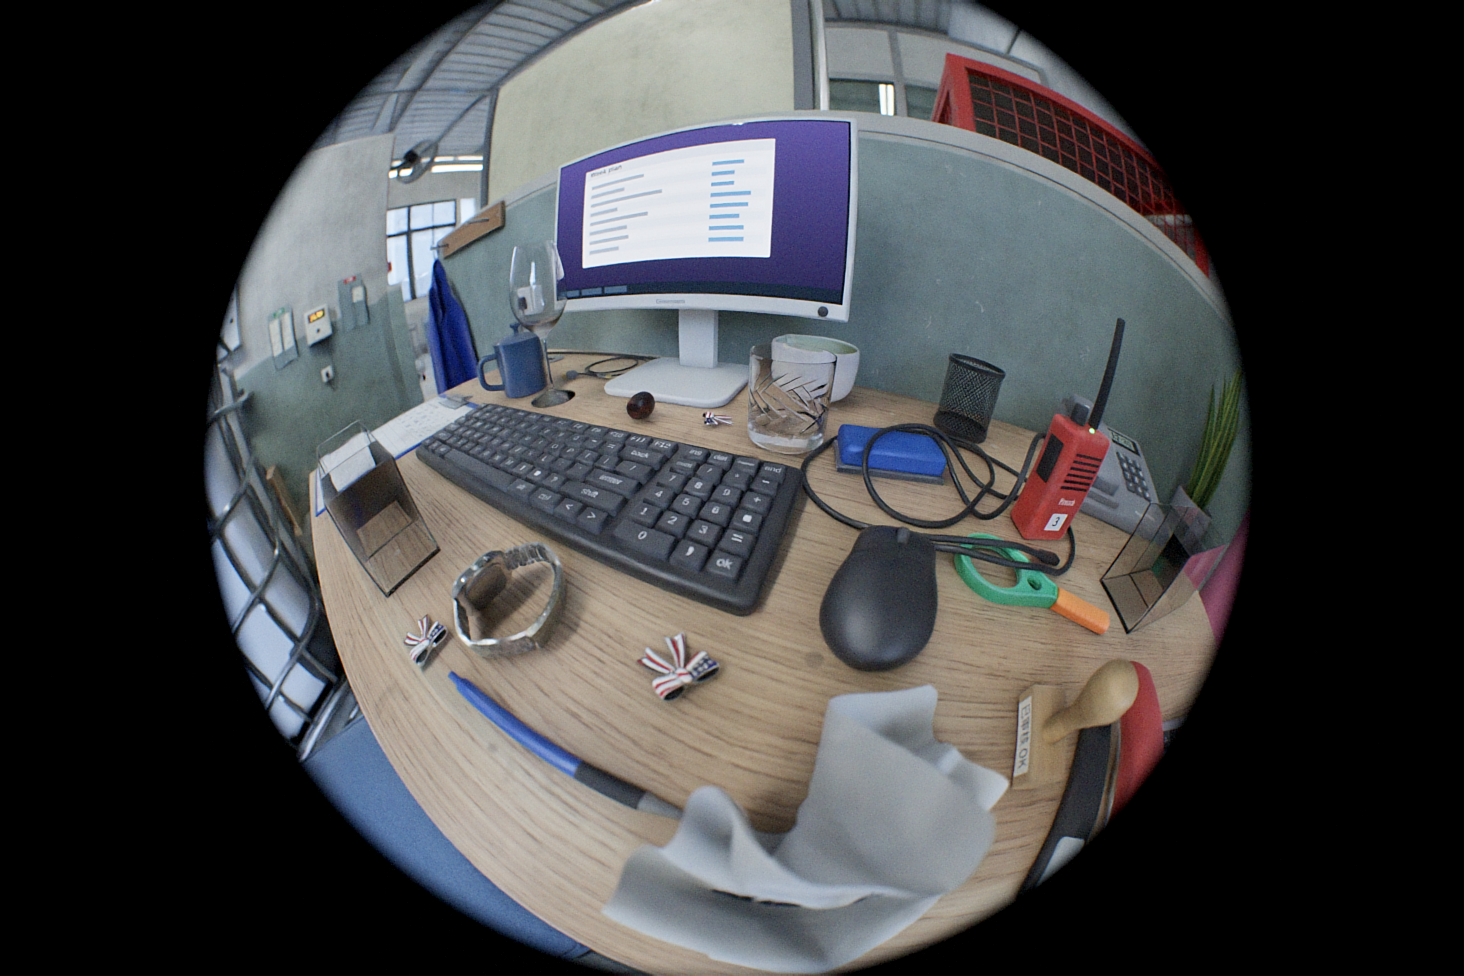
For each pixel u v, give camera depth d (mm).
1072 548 187
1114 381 293
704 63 369
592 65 402
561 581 172
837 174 272
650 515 214
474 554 195
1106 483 206
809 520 244
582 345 722
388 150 678
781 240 333
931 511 250
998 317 370
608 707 124
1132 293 204
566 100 486
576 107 498
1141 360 241
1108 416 323
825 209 298
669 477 248
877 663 126
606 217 381
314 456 1055
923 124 258
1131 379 268
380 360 1479
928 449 284
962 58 169
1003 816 52
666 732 117
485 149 616
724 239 353
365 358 1348
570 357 667
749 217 330
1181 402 195
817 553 215
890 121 278
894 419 409
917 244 375
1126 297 216
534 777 85
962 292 380
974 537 196
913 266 396
